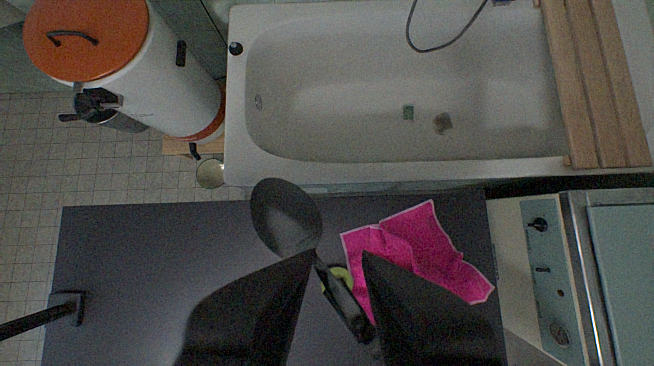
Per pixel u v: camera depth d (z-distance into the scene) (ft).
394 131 4.237
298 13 3.000
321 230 0.534
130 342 1.443
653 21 2.947
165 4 3.010
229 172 2.688
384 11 3.001
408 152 4.166
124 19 2.098
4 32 3.364
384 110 4.294
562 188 4.159
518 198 2.607
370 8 3.006
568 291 2.079
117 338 1.447
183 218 1.557
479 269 1.497
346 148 4.183
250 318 0.211
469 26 3.165
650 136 2.728
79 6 2.111
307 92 4.314
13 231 4.473
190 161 4.664
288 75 3.857
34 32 2.087
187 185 4.591
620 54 2.744
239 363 0.196
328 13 3.000
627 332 1.827
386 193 4.545
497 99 4.298
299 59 3.630
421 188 3.990
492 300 1.468
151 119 2.855
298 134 4.203
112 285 1.495
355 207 1.562
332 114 4.281
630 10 2.980
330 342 1.437
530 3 3.004
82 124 4.796
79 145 4.728
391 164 2.696
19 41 3.538
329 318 1.458
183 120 3.094
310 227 0.549
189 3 3.007
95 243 1.535
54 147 4.724
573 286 2.044
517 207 2.618
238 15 3.001
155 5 3.019
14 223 4.496
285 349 0.305
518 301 2.647
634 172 2.669
